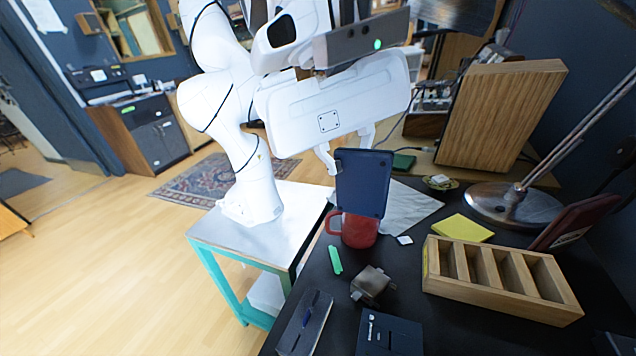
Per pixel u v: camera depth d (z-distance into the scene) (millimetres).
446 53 1509
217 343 1077
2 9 1849
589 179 472
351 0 178
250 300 992
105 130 2517
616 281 375
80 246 1849
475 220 460
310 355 298
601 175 447
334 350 310
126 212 2178
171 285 1394
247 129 3779
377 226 408
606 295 315
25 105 2655
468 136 575
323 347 315
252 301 988
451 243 381
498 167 576
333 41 182
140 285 1429
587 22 588
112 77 2516
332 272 410
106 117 2340
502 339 292
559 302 287
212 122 473
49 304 1413
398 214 501
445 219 462
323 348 314
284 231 627
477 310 324
